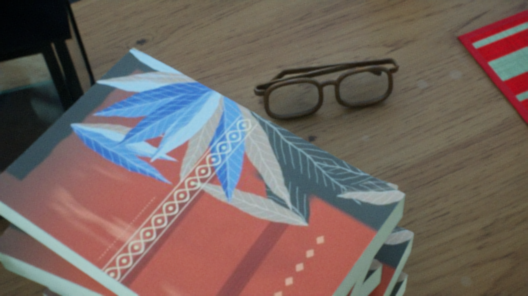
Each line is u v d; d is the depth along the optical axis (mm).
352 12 854
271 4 863
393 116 776
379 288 554
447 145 755
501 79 795
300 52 824
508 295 669
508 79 795
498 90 791
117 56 825
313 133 766
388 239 575
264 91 752
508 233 702
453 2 859
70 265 512
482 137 760
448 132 764
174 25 848
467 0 861
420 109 780
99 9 863
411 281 678
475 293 671
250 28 844
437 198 723
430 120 772
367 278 529
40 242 523
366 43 829
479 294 670
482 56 812
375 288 554
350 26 843
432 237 701
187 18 853
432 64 811
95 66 818
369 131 766
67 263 513
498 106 780
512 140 757
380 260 565
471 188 728
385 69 762
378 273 540
